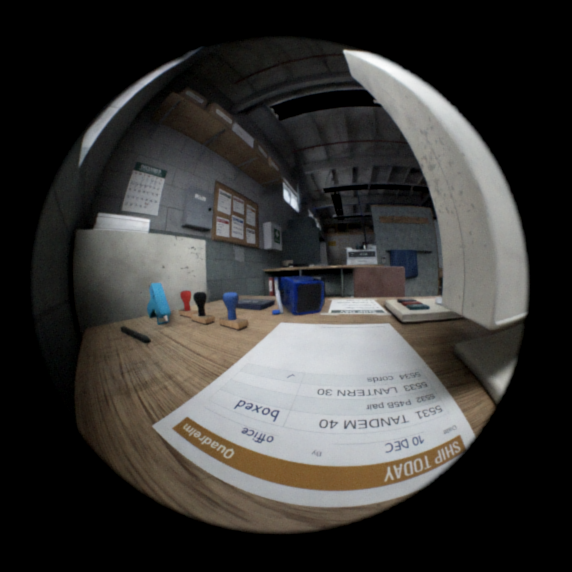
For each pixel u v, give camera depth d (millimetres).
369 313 320
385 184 2615
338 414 78
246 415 83
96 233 235
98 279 261
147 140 510
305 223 2798
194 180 1069
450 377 61
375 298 492
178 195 957
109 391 56
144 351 152
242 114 1444
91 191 236
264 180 1977
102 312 271
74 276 167
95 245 239
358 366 134
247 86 873
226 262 1548
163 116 453
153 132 511
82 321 188
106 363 91
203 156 1086
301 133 2125
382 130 1517
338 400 92
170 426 55
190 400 88
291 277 391
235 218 1629
